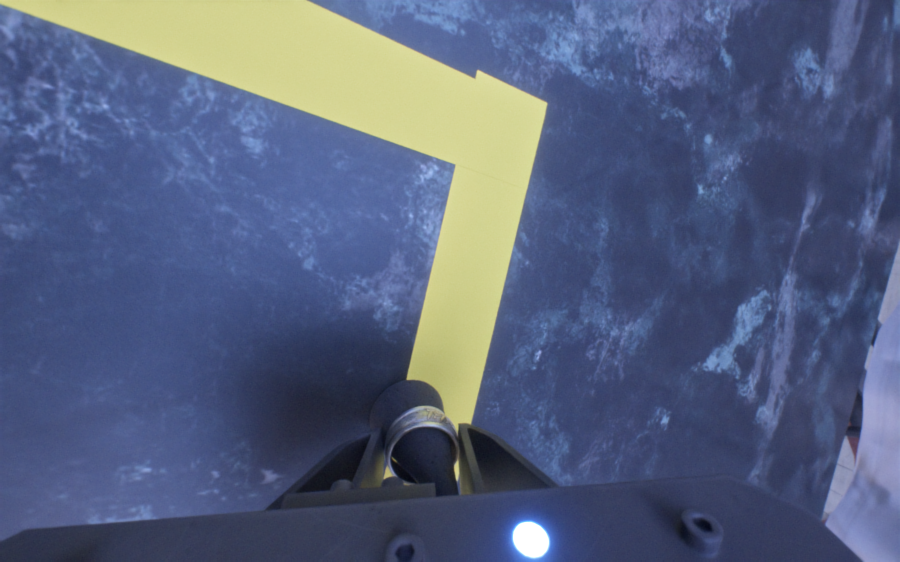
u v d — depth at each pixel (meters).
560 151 0.145
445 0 0.121
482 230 0.136
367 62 0.114
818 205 0.219
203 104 0.100
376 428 0.116
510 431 0.153
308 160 0.112
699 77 0.169
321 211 0.115
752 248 0.200
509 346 0.148
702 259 0.186
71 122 0.090
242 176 0.106
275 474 0.120
